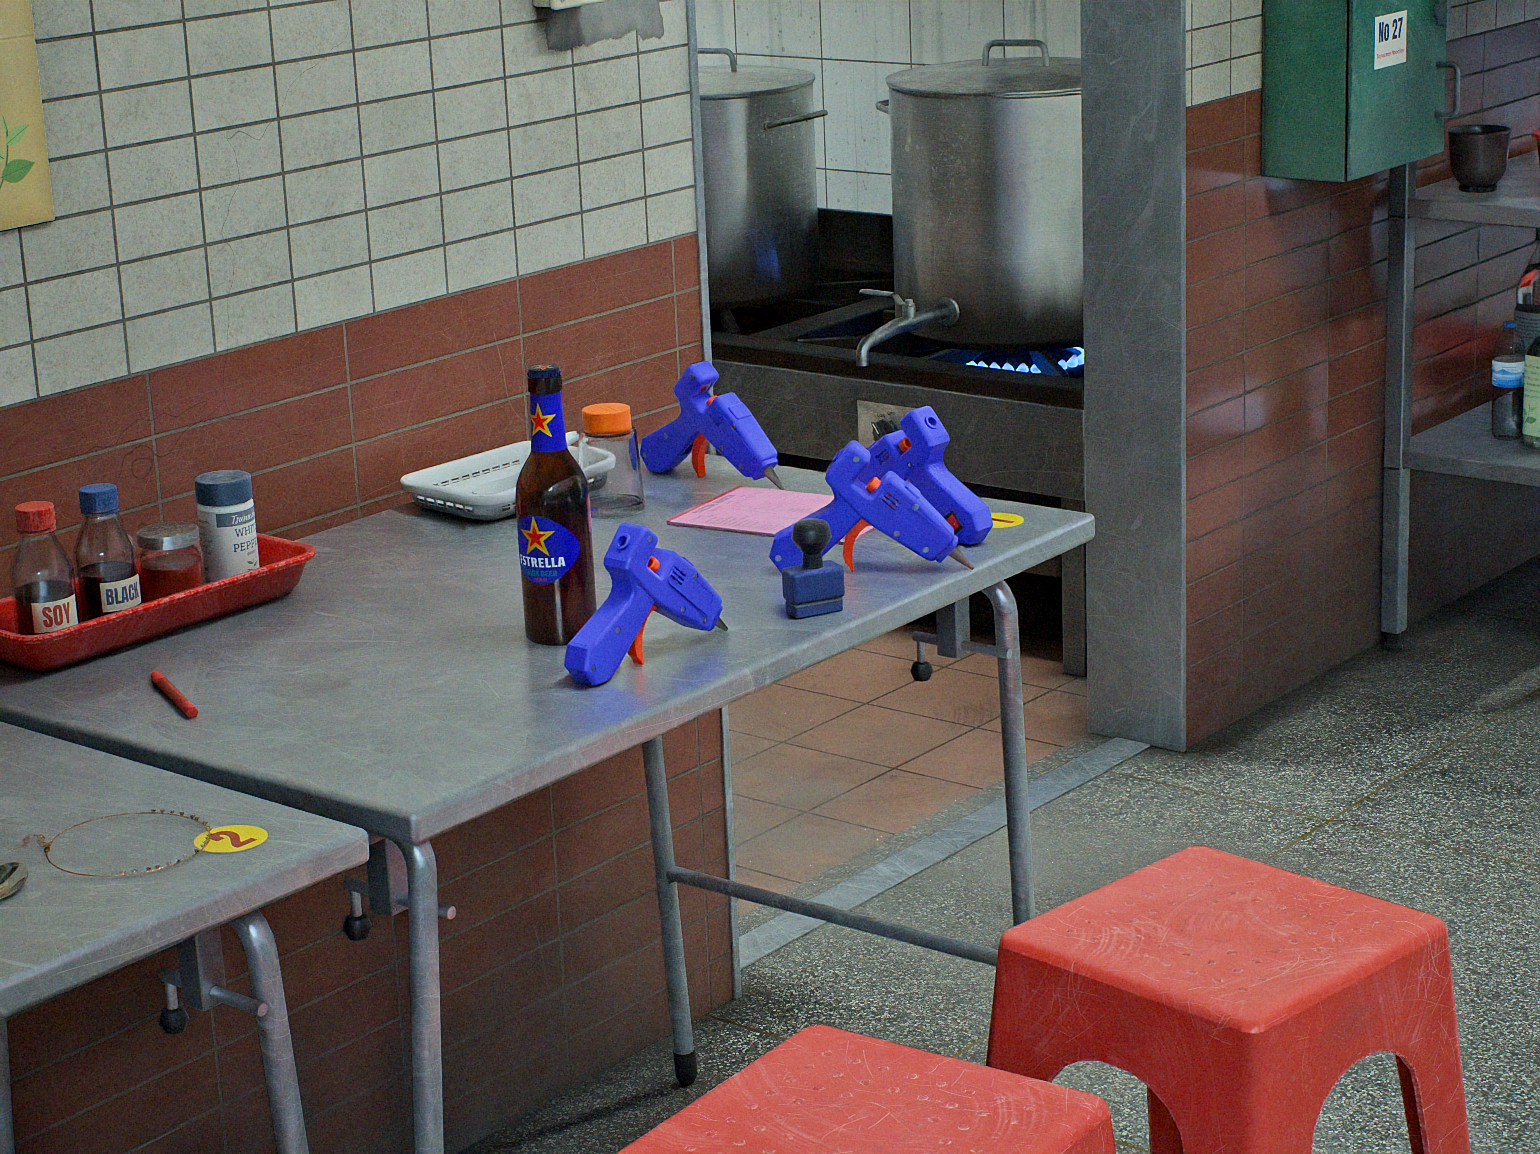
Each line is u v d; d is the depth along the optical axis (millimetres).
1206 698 4279
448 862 3095
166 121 2664
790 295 5133
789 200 5085
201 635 2533
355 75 2831
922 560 2660
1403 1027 2482
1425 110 4232
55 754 2262
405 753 2232
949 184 4638
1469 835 3904
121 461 2682
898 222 4764
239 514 2594
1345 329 4437
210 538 2598
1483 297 4781
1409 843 3886
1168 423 4117
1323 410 4422
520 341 3062
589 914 3284
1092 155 4085
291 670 2433
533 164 3038
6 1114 2566
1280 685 4445
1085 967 2459
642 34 3135
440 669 2421
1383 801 4031
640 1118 3231
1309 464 4413
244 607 2590
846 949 3636
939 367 4603
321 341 2848
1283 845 3897
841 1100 2244
